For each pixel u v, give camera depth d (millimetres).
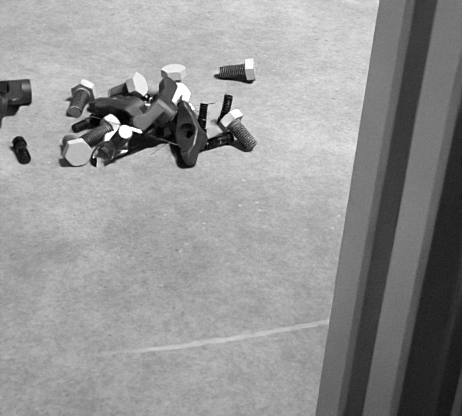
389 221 276
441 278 262
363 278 283
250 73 977
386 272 285
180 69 920
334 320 299
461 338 284
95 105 868
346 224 285
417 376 276
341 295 293
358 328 291
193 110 890
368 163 270
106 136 842
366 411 291
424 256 256
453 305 283
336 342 300
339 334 297
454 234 257
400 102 258
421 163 250
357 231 280
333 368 304
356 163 276
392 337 273
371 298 287
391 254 282
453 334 287
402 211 260
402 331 268
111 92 922
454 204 252
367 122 268
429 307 265
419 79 257
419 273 259
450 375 291
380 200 271
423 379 278
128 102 862
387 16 253
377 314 291
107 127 857
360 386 303
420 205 253
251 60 979
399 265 265
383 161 266
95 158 834
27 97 898
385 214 274
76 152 823
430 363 276
